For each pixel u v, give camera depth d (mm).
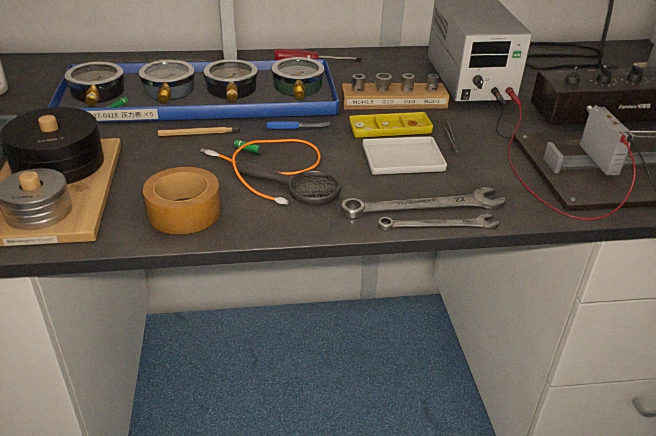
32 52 1436
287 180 1015
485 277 1543
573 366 1203
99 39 1437
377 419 1667
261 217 953
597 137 1060
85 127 990
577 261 1099
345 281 1978
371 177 1052
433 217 965
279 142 1139
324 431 1633
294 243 905
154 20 1427
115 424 1386
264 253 898
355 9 1470
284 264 1905
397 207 969
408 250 930
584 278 1082
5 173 998
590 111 1077
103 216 944
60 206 894
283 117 1217
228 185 1021
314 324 1937
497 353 1493
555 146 1063
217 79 1224
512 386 1415
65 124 996
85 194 958
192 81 1260
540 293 1249
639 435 1375
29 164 947
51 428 1116
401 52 1501
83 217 911
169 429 1627
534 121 1231
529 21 1544
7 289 922
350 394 1729
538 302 1260
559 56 1504
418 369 1807
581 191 1013
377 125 1182
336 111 1225
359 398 1720
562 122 1205
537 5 1522
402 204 974
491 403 1552
